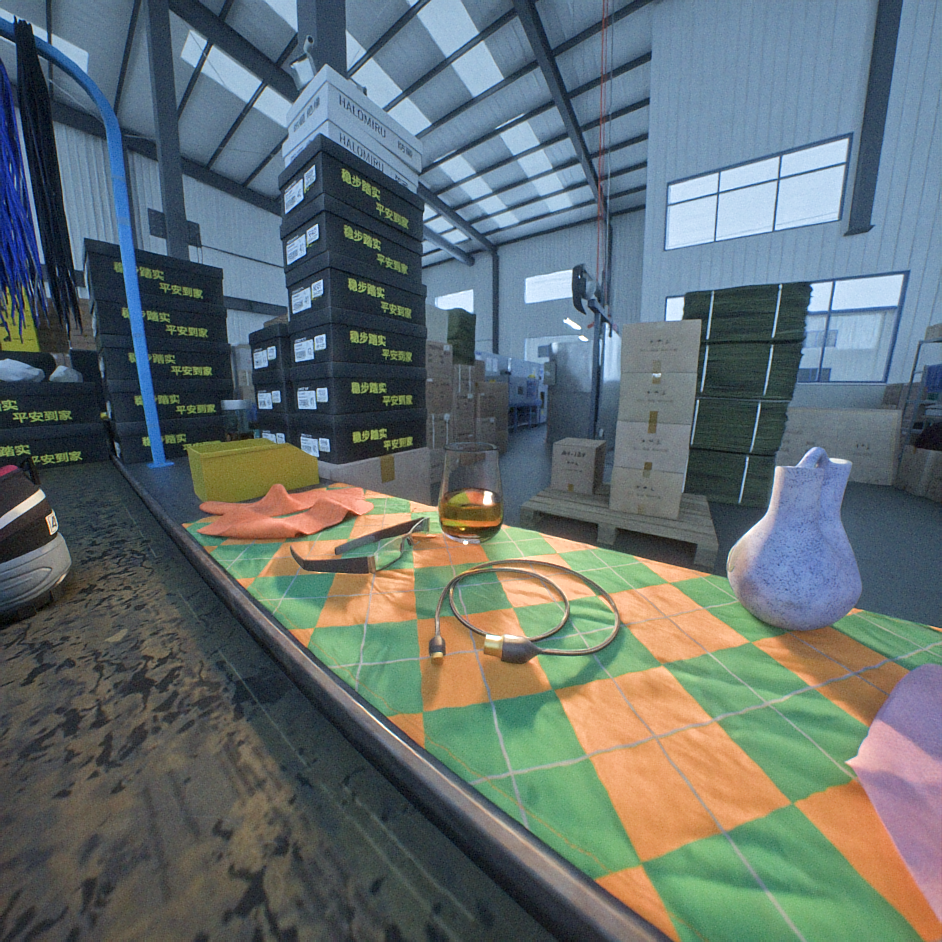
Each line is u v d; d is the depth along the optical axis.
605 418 4.538
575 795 0.125
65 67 0.561
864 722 0.144
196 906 0.091
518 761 0.140
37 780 0.122
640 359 1.885
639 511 2.042
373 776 0.135
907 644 0.190
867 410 3.188
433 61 7.188
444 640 0.209
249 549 0.352
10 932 0.082
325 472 0.729
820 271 5.207
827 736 0.140
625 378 1.946
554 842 0.110
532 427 8.771
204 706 0.164
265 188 11.936
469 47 6.717
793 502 0.191
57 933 0.083
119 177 0.655
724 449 2.551
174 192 5.915
